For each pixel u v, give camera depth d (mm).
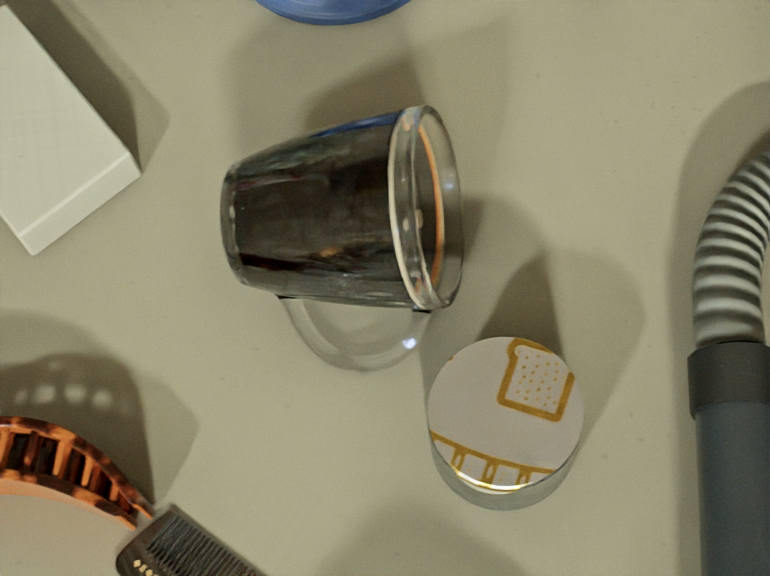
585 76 665
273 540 576
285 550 574
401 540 574
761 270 597
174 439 595
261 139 656
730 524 529
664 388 599
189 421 599
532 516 577
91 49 680
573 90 662
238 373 608
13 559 574
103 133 632
